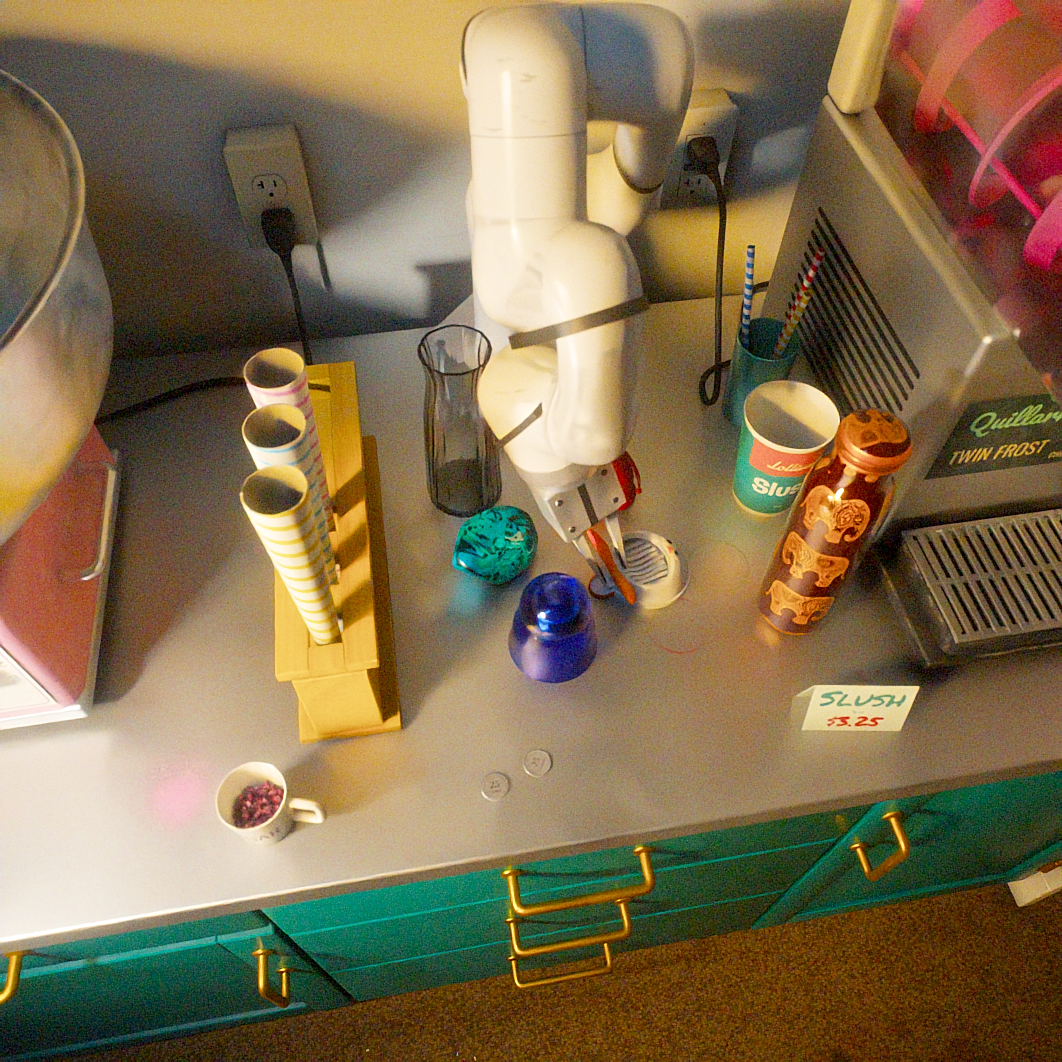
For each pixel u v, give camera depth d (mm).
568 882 914
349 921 891
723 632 858
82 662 777
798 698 818
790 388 888
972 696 821
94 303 607
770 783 771
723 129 943
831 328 901
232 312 1080
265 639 848
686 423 1015
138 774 770
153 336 1089
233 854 732
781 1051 1347
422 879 747
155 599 872
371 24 839
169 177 928
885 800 793
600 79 625
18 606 674
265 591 879
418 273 1080
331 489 790
